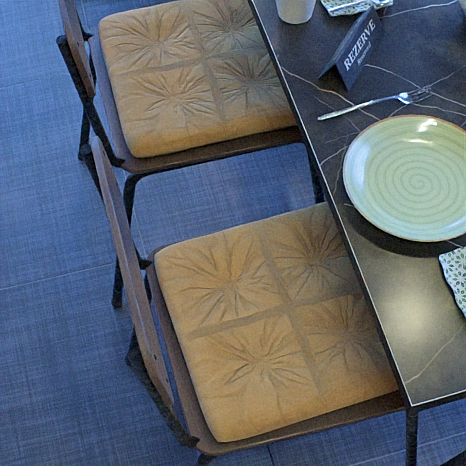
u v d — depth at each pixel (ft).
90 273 7.360
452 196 4.733
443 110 5.052
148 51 6.416
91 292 7.273
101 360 6.975
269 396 5.096
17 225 7.598
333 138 4.957
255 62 6.341
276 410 5.051
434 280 4.510
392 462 6.535
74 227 7.582
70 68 5.248
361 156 4.835
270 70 6.296
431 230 4.613
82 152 4.685
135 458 6.577
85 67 5.216
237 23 6.569
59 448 6.616
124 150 6.124
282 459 6.563
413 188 4.760
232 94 6.197
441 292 4.476
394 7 5.460
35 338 7.072
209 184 7.783
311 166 6.513
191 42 6.429
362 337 5.299
